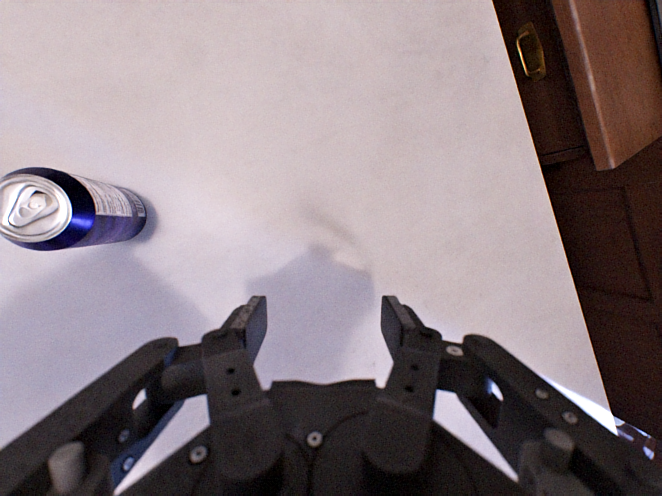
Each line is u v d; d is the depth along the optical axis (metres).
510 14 0.508
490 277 0.460
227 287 0.331
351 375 0.391
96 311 0.292
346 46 0.356
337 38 0.352
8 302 0.269
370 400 0.071
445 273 0.430
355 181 0.373
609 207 0.752
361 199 0.378
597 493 0.055
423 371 0.074
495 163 0.446
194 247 0.317
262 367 0.351
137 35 0.287
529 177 0.472
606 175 0.714
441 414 0.447
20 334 0.274
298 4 0.334
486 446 0.484
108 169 0.287
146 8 0.288
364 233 0.383
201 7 0.303
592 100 0.445
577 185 0.786
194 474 0.052
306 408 0.068
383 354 0.405
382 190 0.387
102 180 0.286
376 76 0.372
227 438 0.050
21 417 0.278
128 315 0.301
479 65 0.423
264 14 0.323
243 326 0.108
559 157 0.556
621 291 0.842
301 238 0.355
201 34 0.305
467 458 0.056
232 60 0.316
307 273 0.361
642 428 1.072
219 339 0.097
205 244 0.321
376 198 0.385
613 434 0.061
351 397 0.072
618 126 0.459
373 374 0.403
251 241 0.336
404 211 0.400
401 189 0.396
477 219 0.443
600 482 0.054
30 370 0.278
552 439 0.060
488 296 0.461
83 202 0.192
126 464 0.072
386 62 0.375
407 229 0.404
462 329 0.449
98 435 0.064
